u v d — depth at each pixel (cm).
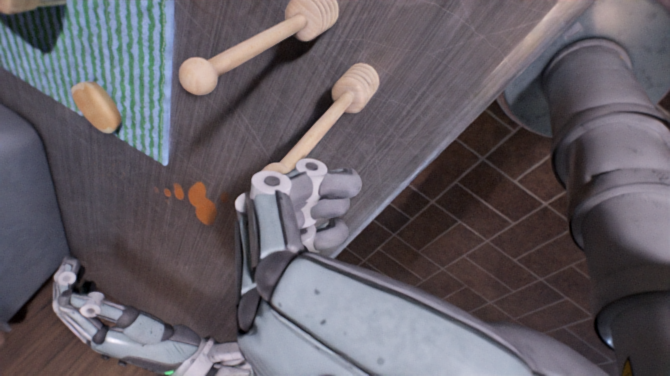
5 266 45.1
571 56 74.6
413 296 5.6
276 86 24.0
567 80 68.2
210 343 27.7
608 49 72.3
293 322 5.8
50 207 47.5
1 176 37.0
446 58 18.8
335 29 20.2
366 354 5.3
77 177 42.7
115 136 34.6
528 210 124.1
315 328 5.6
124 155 36.0
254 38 14.6
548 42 17.0
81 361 58.8
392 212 148.8
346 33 20.1
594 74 63.7
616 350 33.1
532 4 16.1
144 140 32.5
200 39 24.0
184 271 47.3
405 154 23.4
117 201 42.6
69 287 23.8
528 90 87.1
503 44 17.5
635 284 32.7
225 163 30.8
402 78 20.4
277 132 26.4
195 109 28.2
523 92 87.8
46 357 57.2
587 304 139.1
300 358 6.1
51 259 54.5
